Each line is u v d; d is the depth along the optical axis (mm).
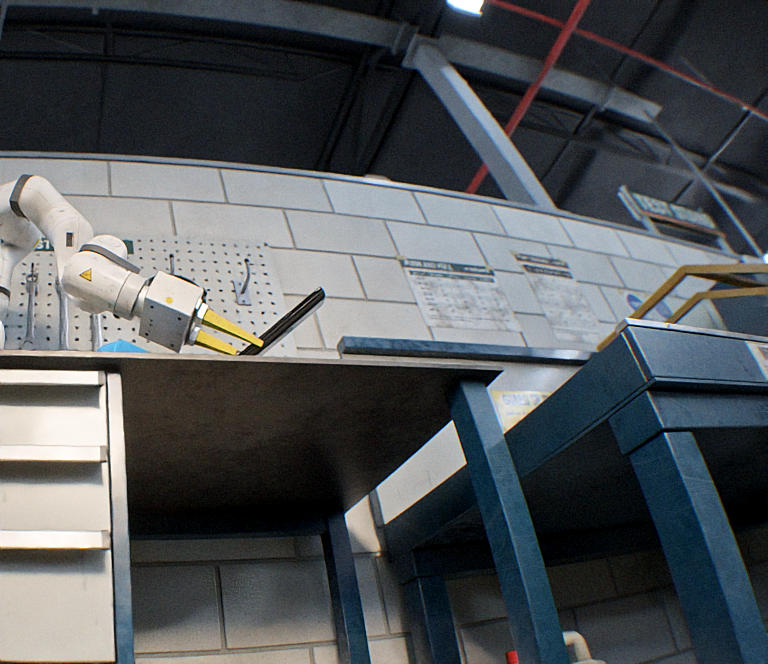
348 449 1021
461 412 815
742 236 4865
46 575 630
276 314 1693
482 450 763
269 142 4461
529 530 695
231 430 943
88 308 1059
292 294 1745
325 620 1237
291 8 3014
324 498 1230
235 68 3476
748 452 850
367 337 1533
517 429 865
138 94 4115
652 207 2461
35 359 761
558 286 1905
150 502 1206
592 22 3230
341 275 1804
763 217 4583
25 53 3378
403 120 4208
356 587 1191
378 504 1319
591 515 1088
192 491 1161
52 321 1590
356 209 1994
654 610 1258
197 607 1241
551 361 1580
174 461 1037
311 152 4530
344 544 1242
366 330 1691
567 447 751
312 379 817
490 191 4752
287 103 4151
